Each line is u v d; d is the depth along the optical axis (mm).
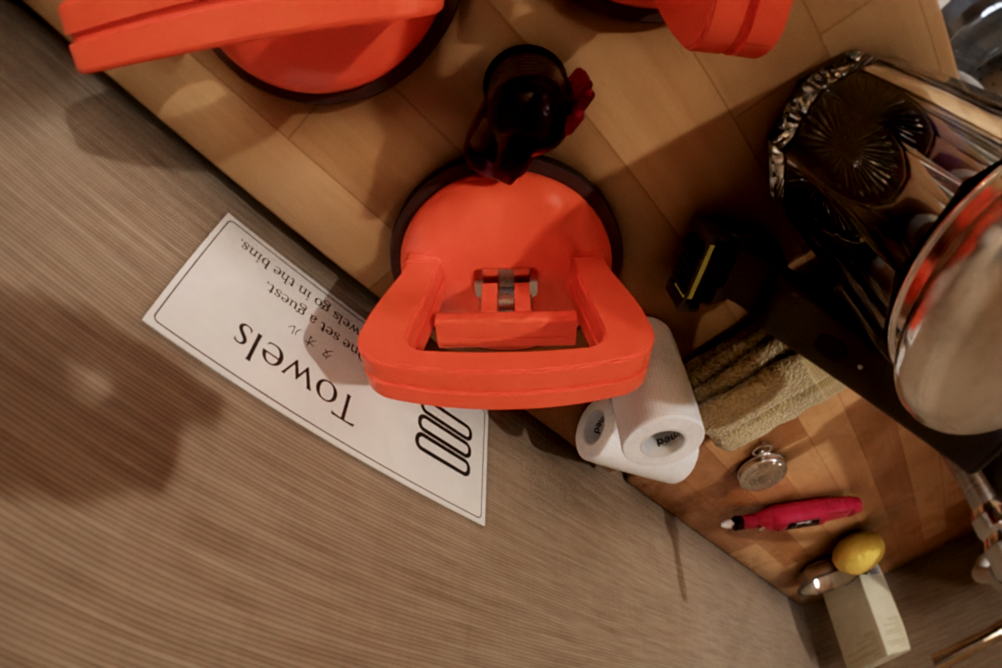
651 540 424
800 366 264
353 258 265
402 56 184
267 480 184
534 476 336
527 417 370
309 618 165
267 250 248
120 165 195
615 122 217
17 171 150
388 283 276
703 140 221
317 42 170
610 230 244
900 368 131
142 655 114
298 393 219
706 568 493
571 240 231
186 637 128
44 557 107
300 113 213
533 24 190
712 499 472
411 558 219
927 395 126
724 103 209
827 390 280
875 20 177
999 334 103
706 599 451
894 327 139
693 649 376
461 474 277
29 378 127
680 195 240
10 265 136
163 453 155
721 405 282
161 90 201
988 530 253
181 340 183
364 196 242
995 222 96
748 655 462
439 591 220
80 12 99
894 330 140
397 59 184
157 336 176
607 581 334
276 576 165
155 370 168
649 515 448
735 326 296
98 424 141
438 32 184
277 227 264
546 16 188
